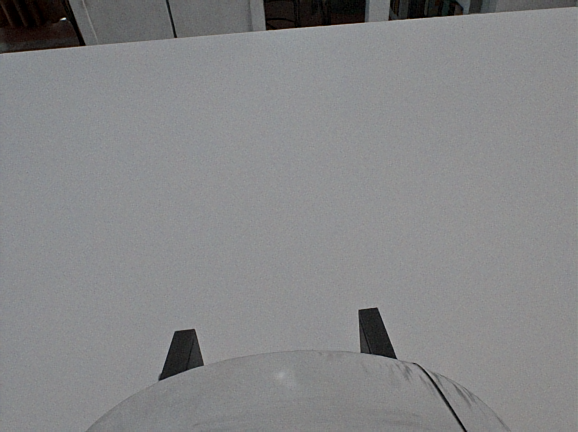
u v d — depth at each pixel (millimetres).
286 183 234
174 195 233
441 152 246
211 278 190
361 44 362
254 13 635
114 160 261
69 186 245
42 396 155
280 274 189
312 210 218
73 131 289
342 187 229
